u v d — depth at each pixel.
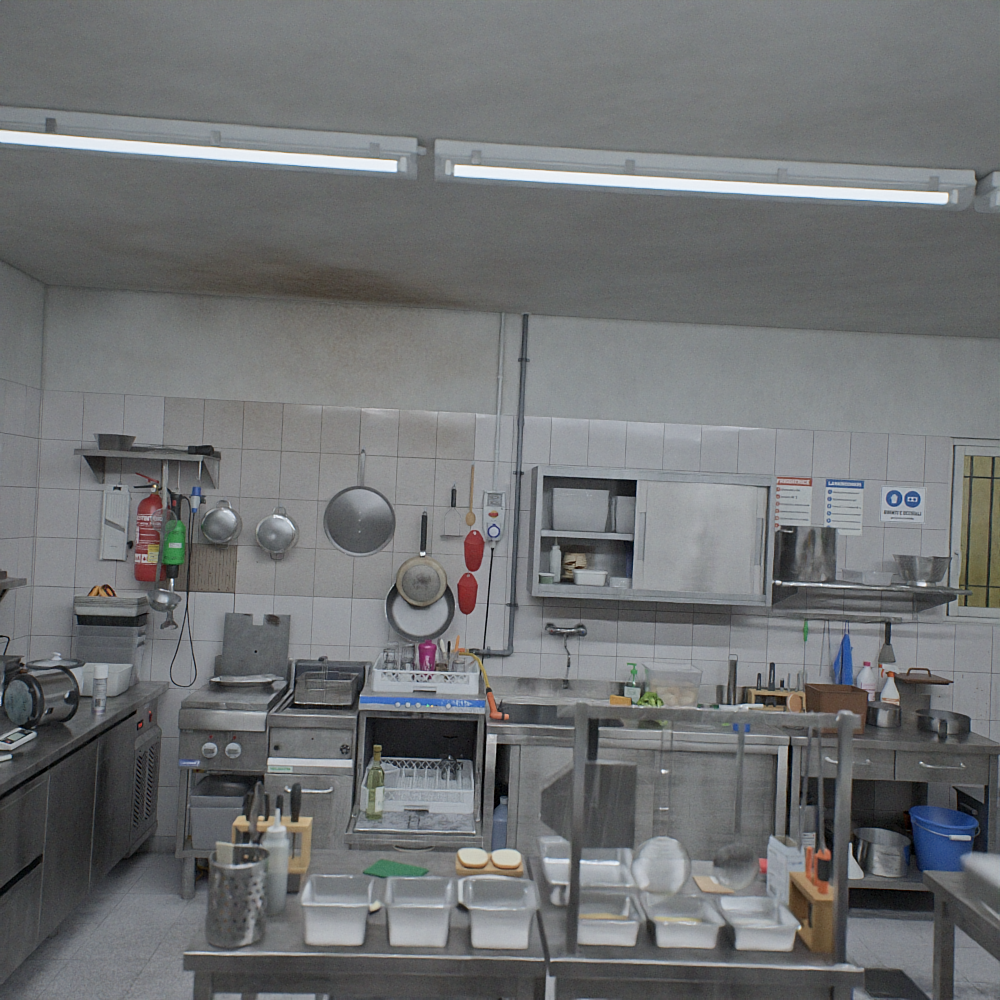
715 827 4.262
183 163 2.934
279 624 4.767
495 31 2.036
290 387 4.831
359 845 4.163
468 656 4.762
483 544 4.856
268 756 4.151
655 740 4.221
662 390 4.925
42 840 3.438
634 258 3.747
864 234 3.326
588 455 4.905
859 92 2.252
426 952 2.032
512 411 4.886
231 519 4.703
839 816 2.071
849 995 2.080
